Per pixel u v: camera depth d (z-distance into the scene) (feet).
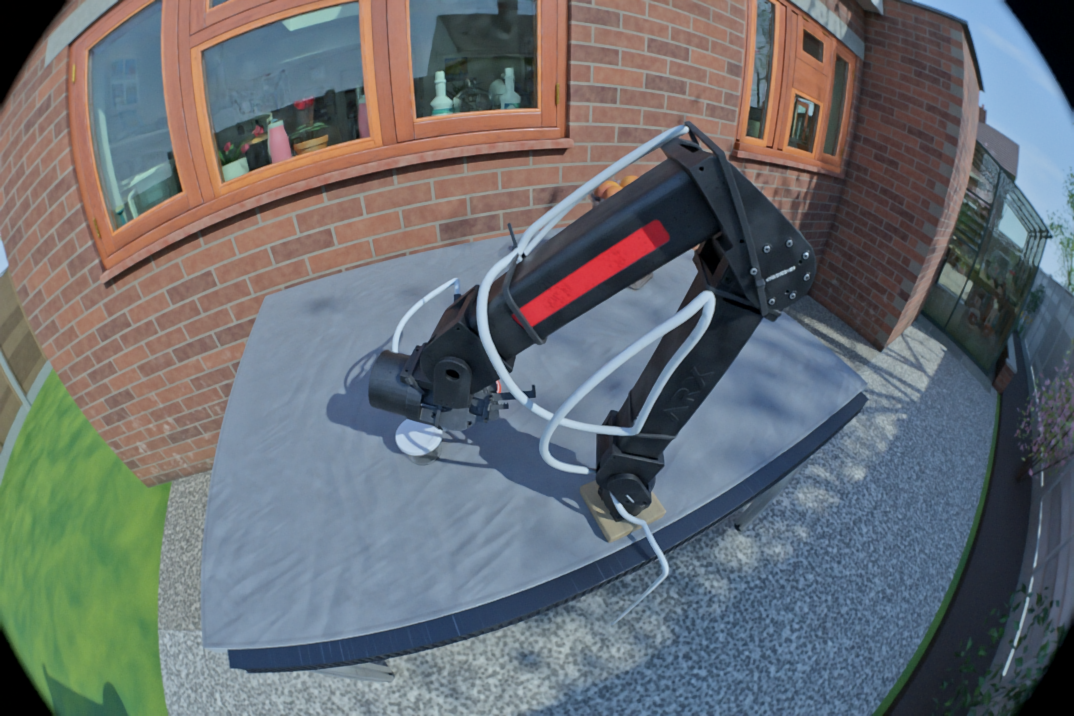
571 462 1.768
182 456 3.822
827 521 3.670
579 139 3.703
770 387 2.130
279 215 2.912
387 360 1.130
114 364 2.564
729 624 2.945
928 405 5.017
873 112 4.377
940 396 5.179
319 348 2.457
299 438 1.836
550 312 0.852
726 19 2.998
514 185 3.802
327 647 1.038
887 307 5.955
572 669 2.765
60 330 1.776
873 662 2.028
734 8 2.880
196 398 3.512
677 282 3.141
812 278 0.635
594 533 1.484
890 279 5.686
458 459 1.780
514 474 1.719
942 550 2.729
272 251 3.090
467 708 2.432
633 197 0.678
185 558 3.055
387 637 1.116
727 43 3.270
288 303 2.987
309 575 1.261
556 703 2.495
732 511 1.592
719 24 3.044
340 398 2.081
